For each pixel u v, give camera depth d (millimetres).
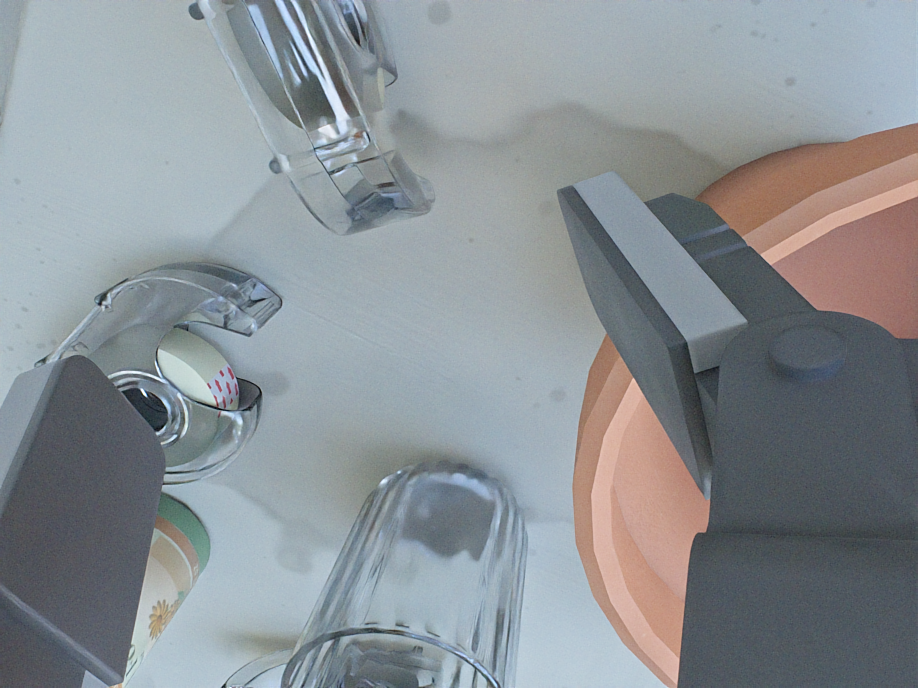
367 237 277
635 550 181
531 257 272
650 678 346
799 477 51
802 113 242
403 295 285
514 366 291
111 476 95
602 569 159
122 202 284
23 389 93
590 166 257
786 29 233
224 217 281
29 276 302
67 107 271
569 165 258
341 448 316
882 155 128
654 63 241
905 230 245
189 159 274
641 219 82
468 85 251
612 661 345
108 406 101
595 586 163
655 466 201
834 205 124
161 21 255
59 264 298
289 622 360
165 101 266
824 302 258
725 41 236
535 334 284
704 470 76
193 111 266
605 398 145
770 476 51
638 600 167
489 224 269
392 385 301
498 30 243
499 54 246
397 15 245
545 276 275
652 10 235
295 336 297
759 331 62
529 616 340
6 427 88
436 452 311
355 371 300
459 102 254
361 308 289
